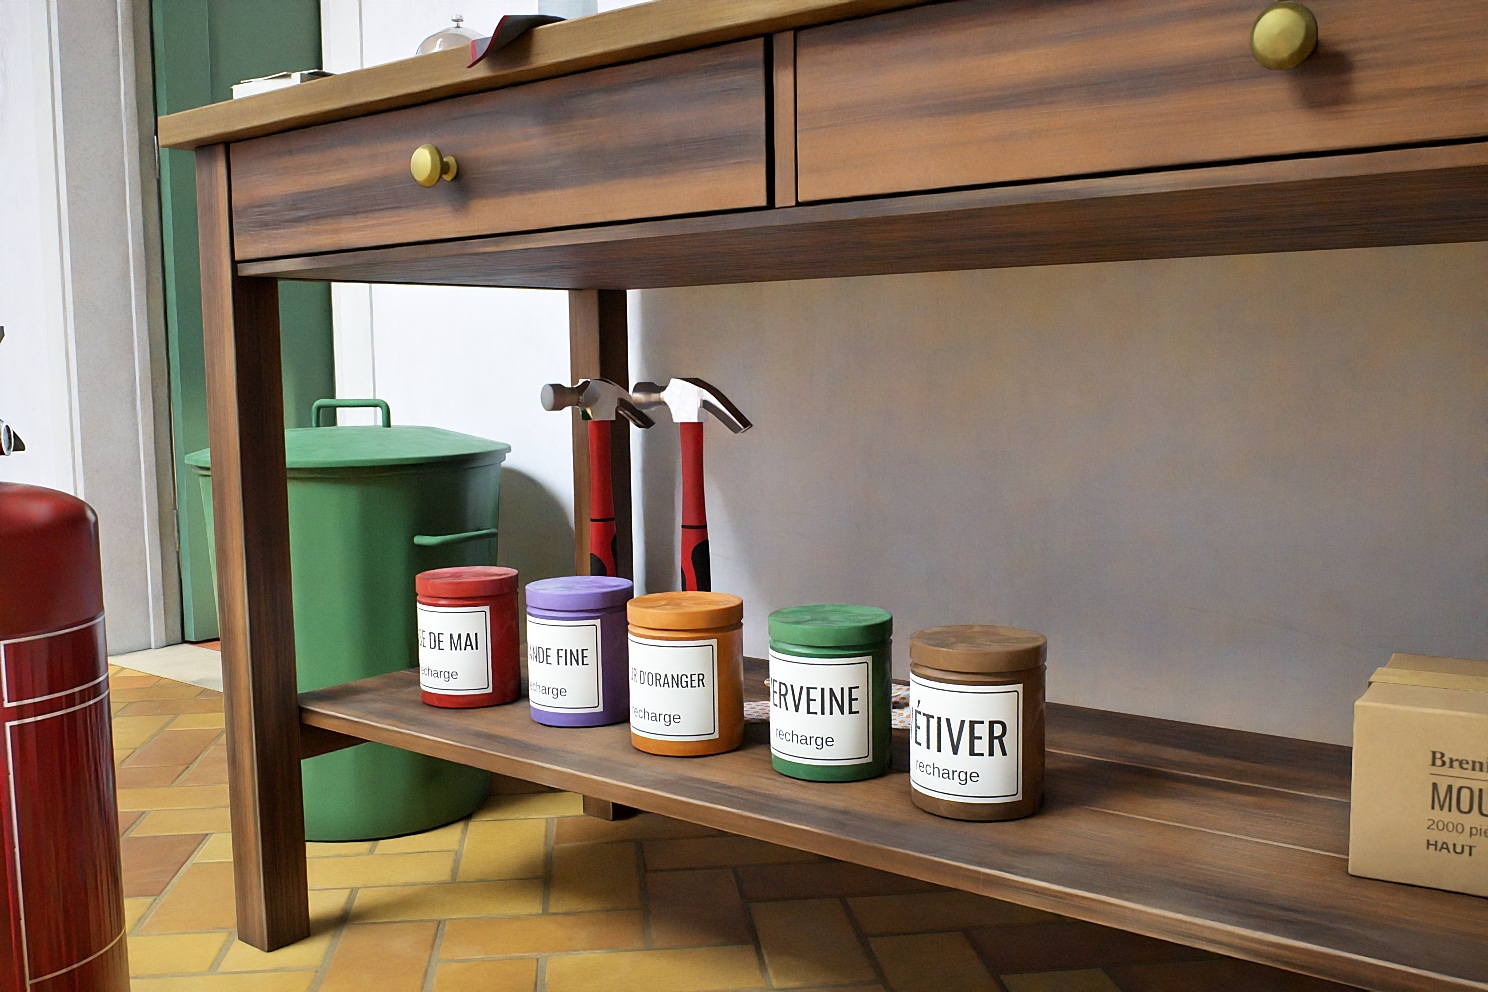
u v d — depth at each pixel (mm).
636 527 1912
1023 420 1535
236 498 1394
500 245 1134
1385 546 1311
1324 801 1087
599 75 1045
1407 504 1296
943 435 1600
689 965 1396
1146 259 1361
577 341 1797
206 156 1376
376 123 1213
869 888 1591
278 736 1436
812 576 1733
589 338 1783
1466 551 1268
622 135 1036
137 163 2924
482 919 1519
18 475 3064
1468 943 820
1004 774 1051
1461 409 1260
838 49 912
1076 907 918
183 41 2954
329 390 3295
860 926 1487
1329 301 1324
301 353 3232
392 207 1209
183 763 2135
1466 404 1257
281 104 1250
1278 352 1358
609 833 1792
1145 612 1466
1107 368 1469
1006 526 1560
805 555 1737
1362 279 1303
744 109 964
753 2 916
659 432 1870
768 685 1505
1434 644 1291
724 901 1561
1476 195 822
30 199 2922
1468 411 1256
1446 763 889
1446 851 894
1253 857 970
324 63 2254
